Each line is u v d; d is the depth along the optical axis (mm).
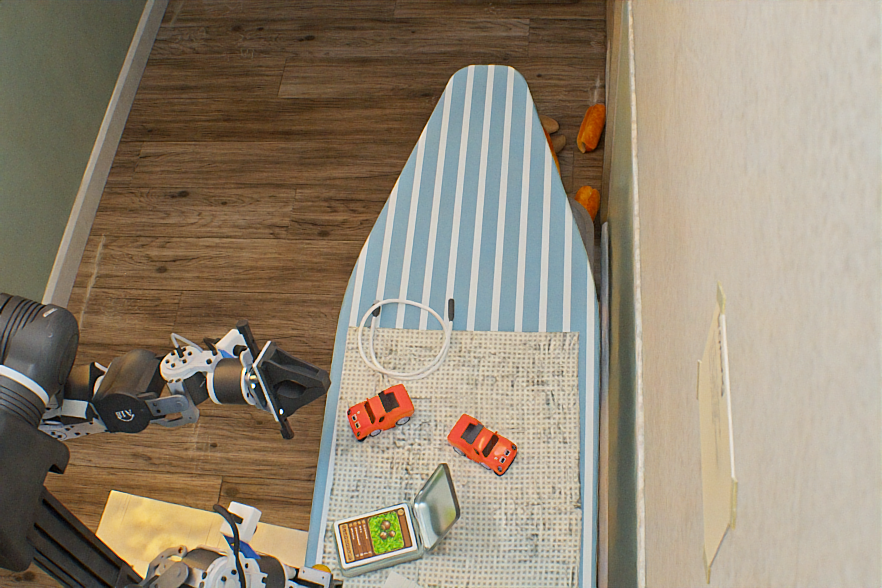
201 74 2944
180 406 1215
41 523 1115
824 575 372
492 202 1563
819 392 394
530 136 1631
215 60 2972
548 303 1463
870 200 331
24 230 2324
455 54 2941
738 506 566
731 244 621
